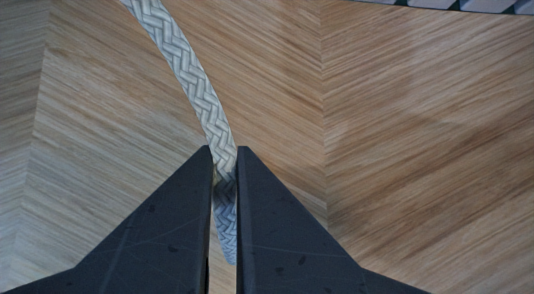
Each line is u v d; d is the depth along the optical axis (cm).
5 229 17.5
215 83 20.7
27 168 18.2
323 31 22.5
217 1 21.8
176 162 19.4
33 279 17.2
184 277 5.1
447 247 20.6
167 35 7.1
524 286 20.8
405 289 5.2
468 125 22.6
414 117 22.1
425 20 23.8
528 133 23.1
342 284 5.2
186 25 21.2
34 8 20.0
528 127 23.2
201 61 20.8
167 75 20.4
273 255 5.6
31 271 17.3
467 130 22.5
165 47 7.2
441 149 21.9
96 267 5.2
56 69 19.5
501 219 21.5
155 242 5.7
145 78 20.1
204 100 7.6
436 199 21.2
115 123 19.3
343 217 20.1
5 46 19.4
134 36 20.6
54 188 18.2
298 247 5.8
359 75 22.2
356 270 5.4
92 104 19.4
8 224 17.5
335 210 20.1
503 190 21.9
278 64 21.5
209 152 8.7
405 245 20.3
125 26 20.6
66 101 19.2
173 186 7.3
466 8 24.1
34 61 19.4
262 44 21.7
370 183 20.8
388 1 23.3
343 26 22.8
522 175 22.3
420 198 21.0
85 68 19.7
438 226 20.8
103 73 19.8
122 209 18.4
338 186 20.4
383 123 21.7
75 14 20.3
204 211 6.5
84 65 19.8
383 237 20.2
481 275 20.6
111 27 20.5
